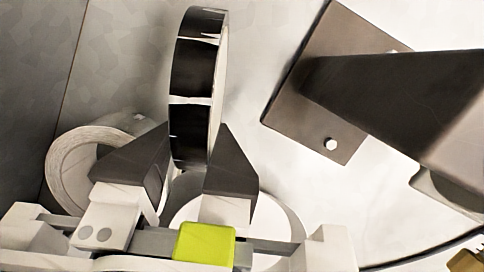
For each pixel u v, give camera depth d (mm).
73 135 185
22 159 213
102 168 110
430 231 273
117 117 207
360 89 113
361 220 270
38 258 94
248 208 105
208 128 121
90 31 207
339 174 250
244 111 229
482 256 103
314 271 90
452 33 202
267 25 203
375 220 270
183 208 228
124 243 96
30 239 105
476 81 61
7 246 102
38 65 181
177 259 84
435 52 79
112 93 225
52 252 118
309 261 92
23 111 188
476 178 67
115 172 108
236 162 122
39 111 205
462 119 62
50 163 195
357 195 259
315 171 250
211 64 114
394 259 289
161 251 98
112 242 96
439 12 197
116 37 208
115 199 104
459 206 100
